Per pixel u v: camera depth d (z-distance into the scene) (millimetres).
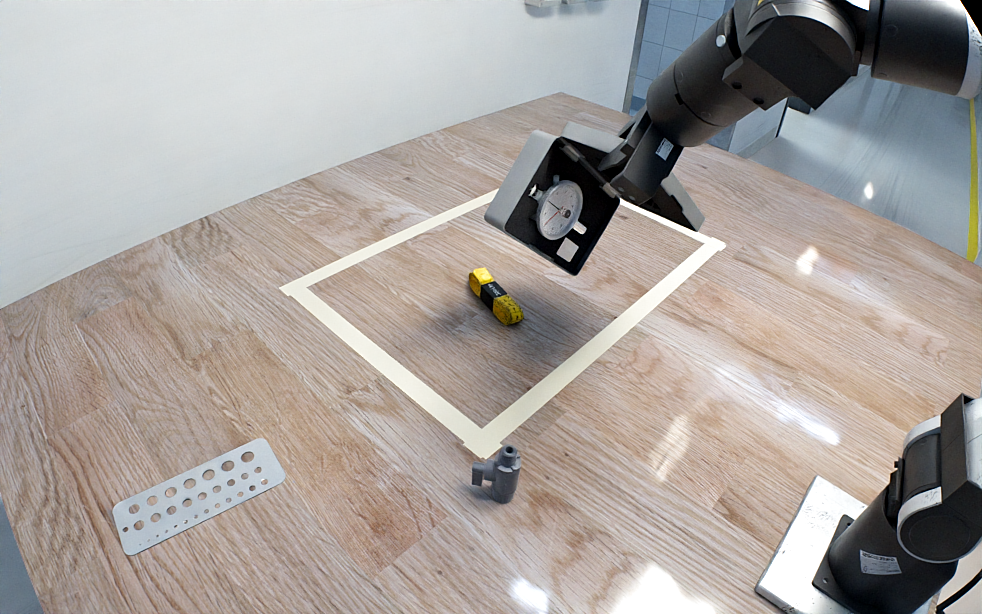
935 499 312
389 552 452
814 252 851
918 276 820
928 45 212
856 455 539
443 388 596
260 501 480
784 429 566
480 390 596
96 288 702
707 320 702
